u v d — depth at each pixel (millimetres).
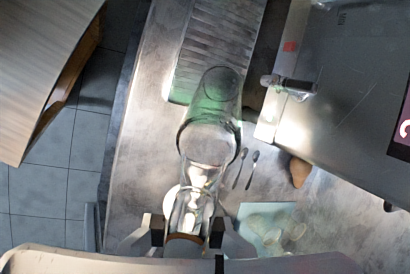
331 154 298
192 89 463
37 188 1096
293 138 361
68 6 356
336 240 624
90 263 101
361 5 275
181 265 111
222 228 153
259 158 600
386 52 243
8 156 374
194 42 437
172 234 151
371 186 243
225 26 437
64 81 914
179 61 435
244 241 143
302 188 723
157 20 397
